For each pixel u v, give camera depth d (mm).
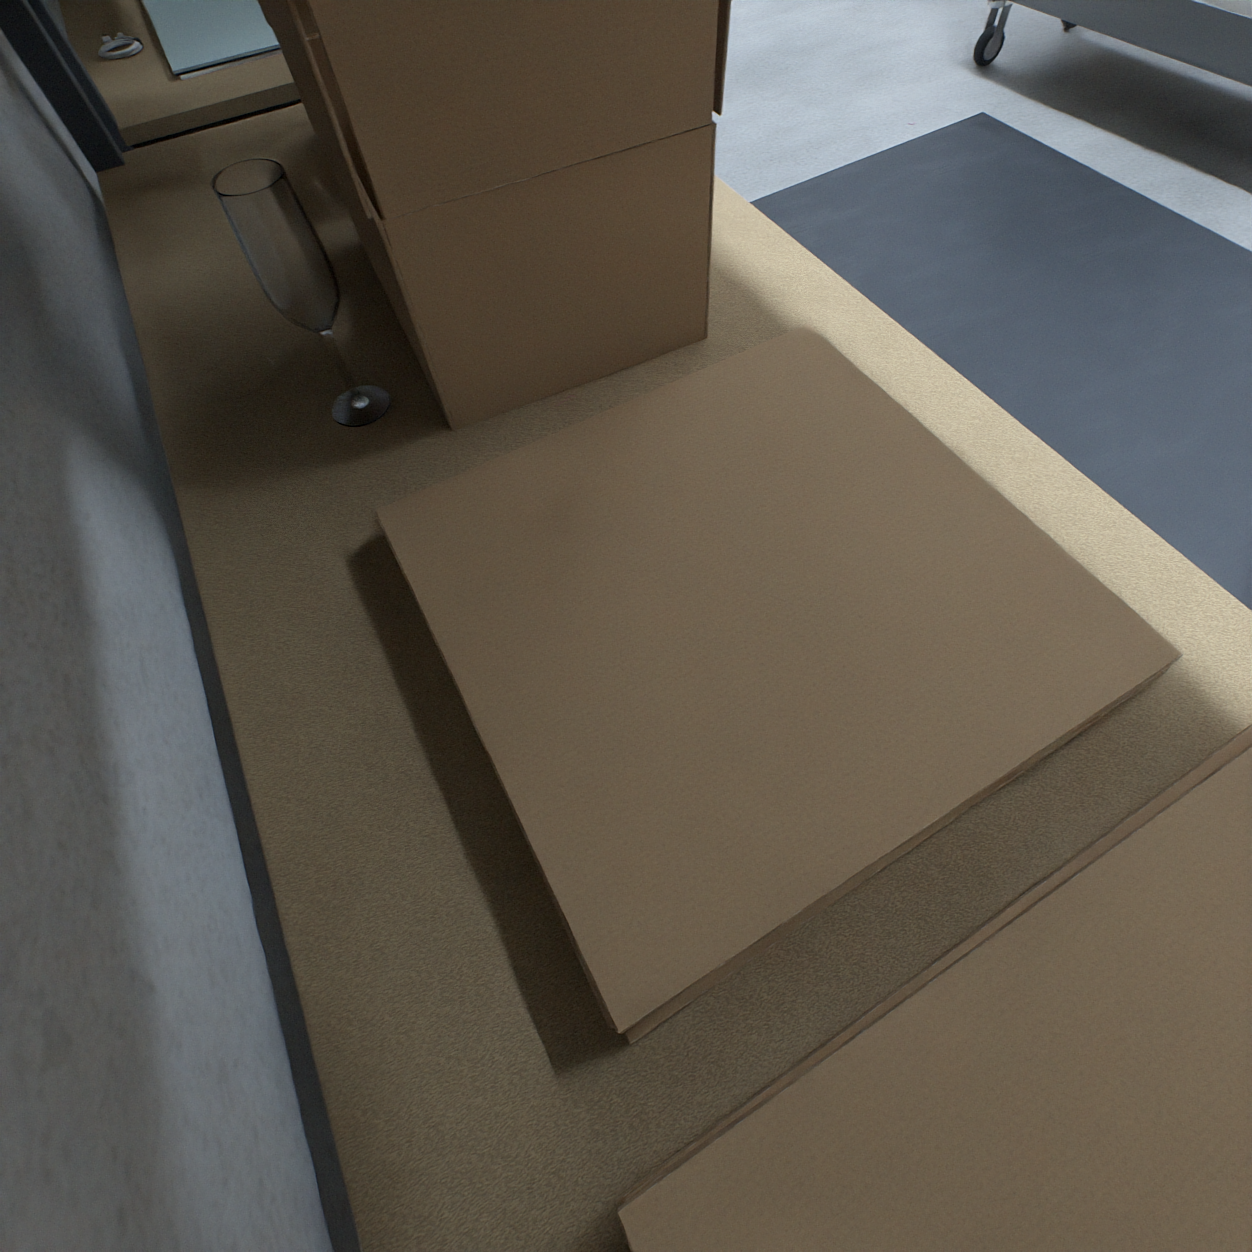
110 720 405
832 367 640
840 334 719
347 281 807
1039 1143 330
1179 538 773
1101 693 461
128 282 825
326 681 531
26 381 507
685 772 445
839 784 436
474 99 465
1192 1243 309
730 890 406
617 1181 367
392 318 766
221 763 520
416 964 426
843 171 1216
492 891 446
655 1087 388
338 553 596
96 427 594
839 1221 318
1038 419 877
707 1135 356
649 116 525
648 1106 383
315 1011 415
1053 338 956
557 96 486
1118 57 1410
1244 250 1051
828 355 649
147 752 427
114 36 1281
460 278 557
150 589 544
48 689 363
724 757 449
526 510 565
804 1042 396
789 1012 404
